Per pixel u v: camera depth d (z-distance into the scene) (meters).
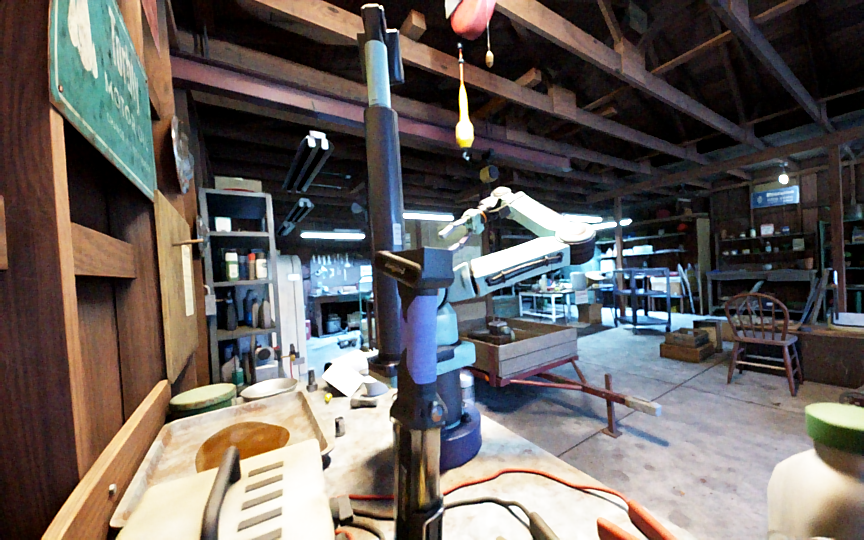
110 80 0.622
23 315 0.385
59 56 0.420
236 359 2.302
